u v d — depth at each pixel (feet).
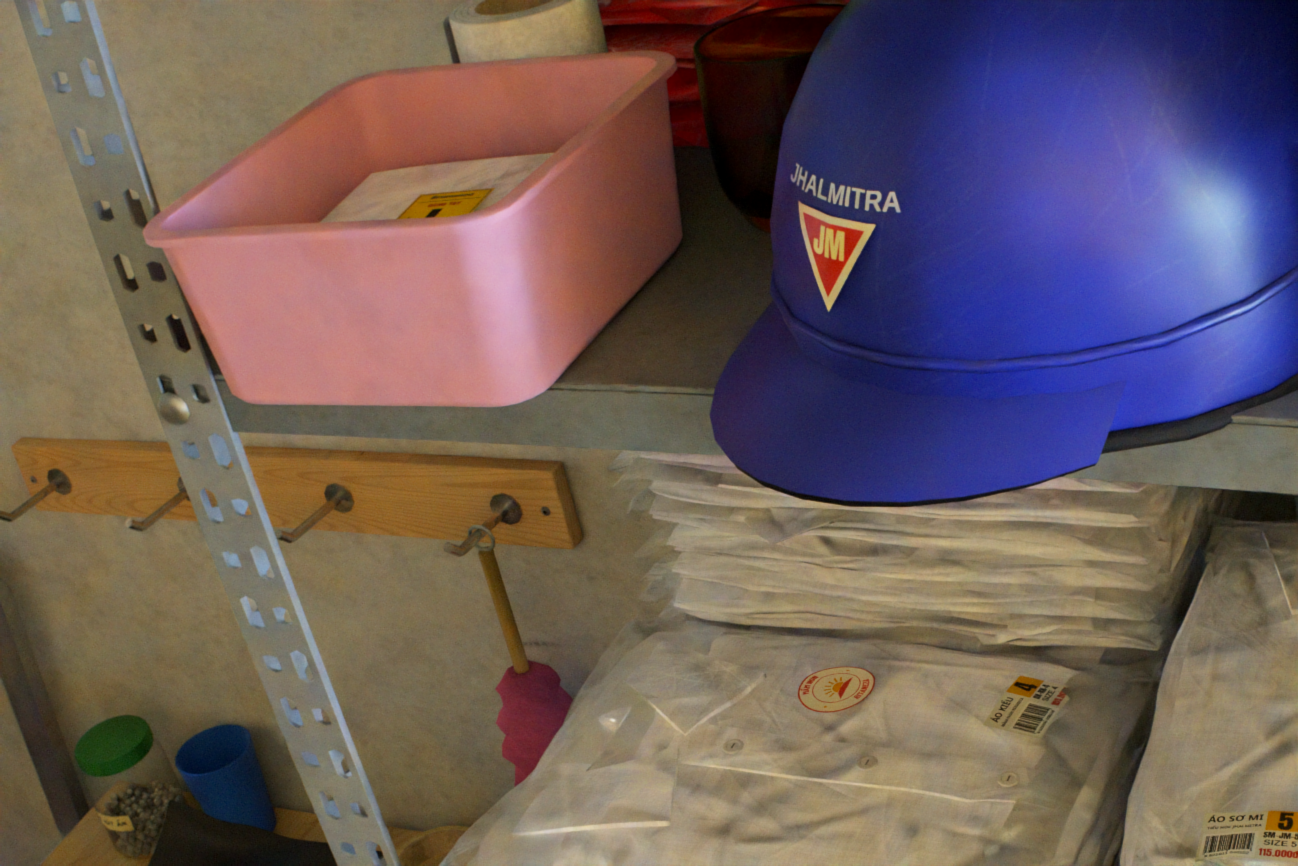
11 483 5.649
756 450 2.216
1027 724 3.289
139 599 5.756
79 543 5.701
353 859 3.285
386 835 3.429
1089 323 2.066
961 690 3.393
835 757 3.294
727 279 2.656
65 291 5.050
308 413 2.678
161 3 4.330
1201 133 2.020
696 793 3.286
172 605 5.713
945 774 3.212
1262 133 2.055
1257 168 2.058
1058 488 3.326
